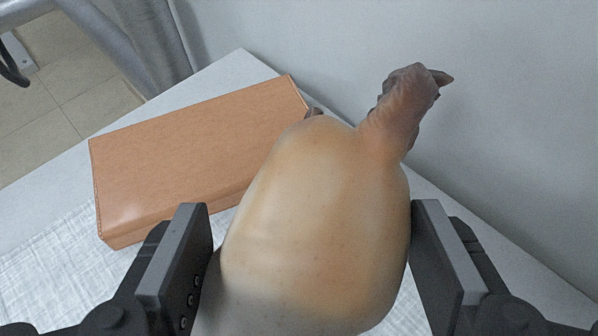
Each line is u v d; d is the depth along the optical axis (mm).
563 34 188
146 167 301
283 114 326
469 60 239
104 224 273
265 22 402
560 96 208
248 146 307
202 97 388
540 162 243
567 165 230
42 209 320
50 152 1313
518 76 220
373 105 345
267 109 330
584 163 220
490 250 274
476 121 264
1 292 278
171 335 85
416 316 250
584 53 185
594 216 236
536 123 229
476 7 214
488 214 313
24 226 311
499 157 267
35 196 328
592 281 268
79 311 266
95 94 1477
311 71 391
